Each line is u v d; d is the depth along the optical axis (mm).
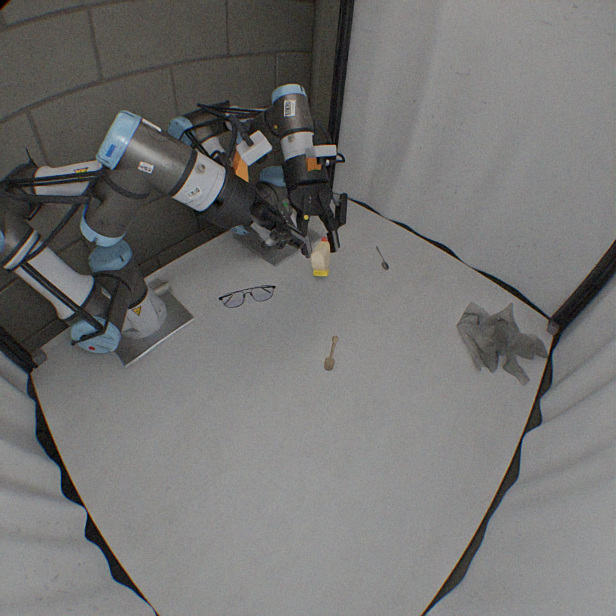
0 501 216
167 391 558
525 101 512
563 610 157
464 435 538
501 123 590
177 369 592
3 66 353
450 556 393
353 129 880
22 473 319
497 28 438
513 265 791
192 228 1177
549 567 227
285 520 431
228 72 850
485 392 601
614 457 251
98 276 467
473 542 511
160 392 555
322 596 354
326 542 411
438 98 651
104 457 456
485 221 760
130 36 547
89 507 393
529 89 488
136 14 511
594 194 518
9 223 278
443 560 389
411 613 333
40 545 232
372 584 367
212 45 738
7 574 155
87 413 504
